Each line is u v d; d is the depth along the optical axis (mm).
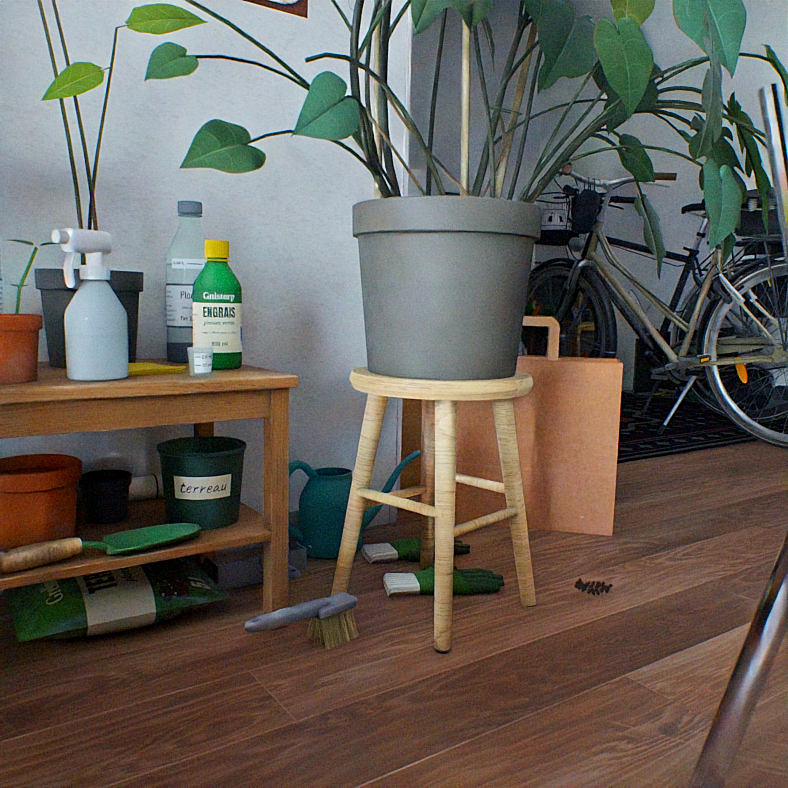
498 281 1071
